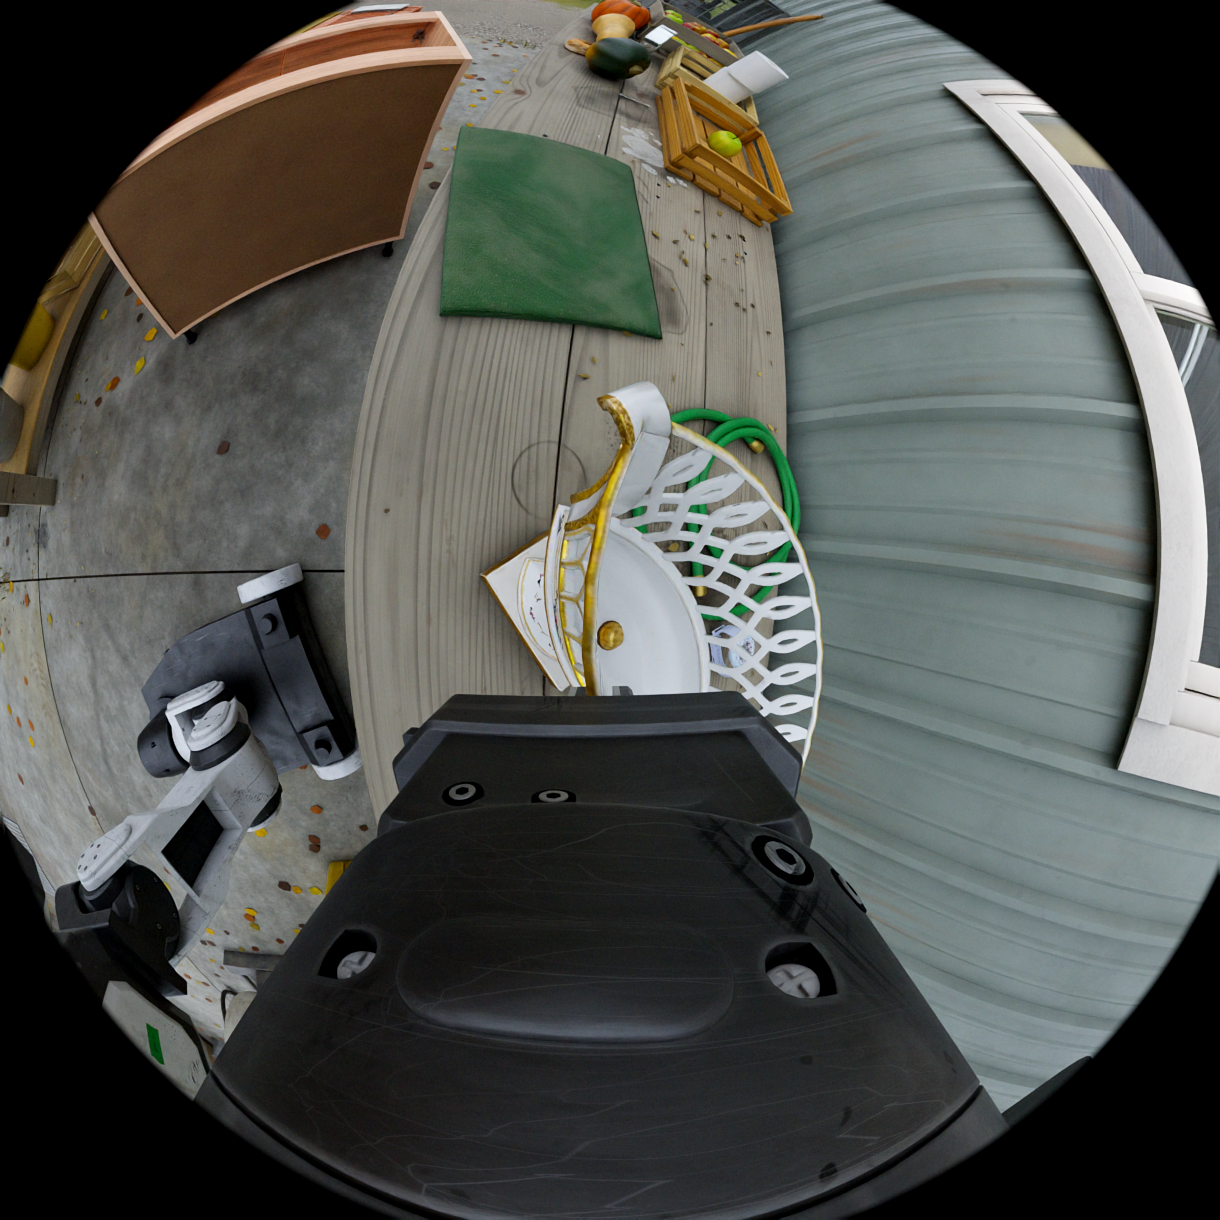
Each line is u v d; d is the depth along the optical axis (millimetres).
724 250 473
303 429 805
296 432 794
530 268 315
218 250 263
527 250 308
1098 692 210
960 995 217
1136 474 139
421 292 272
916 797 433
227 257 310
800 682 615
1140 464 129
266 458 754
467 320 306
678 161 355
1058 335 189
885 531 502
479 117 673
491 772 76
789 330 598
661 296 423
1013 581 330
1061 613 270
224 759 347
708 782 72
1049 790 250
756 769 76
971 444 366
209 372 555
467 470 341
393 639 325
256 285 495
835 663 579
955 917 310
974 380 338
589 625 139
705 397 491
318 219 428
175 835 204
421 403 303
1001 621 348
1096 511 212
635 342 415
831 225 439
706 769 77
